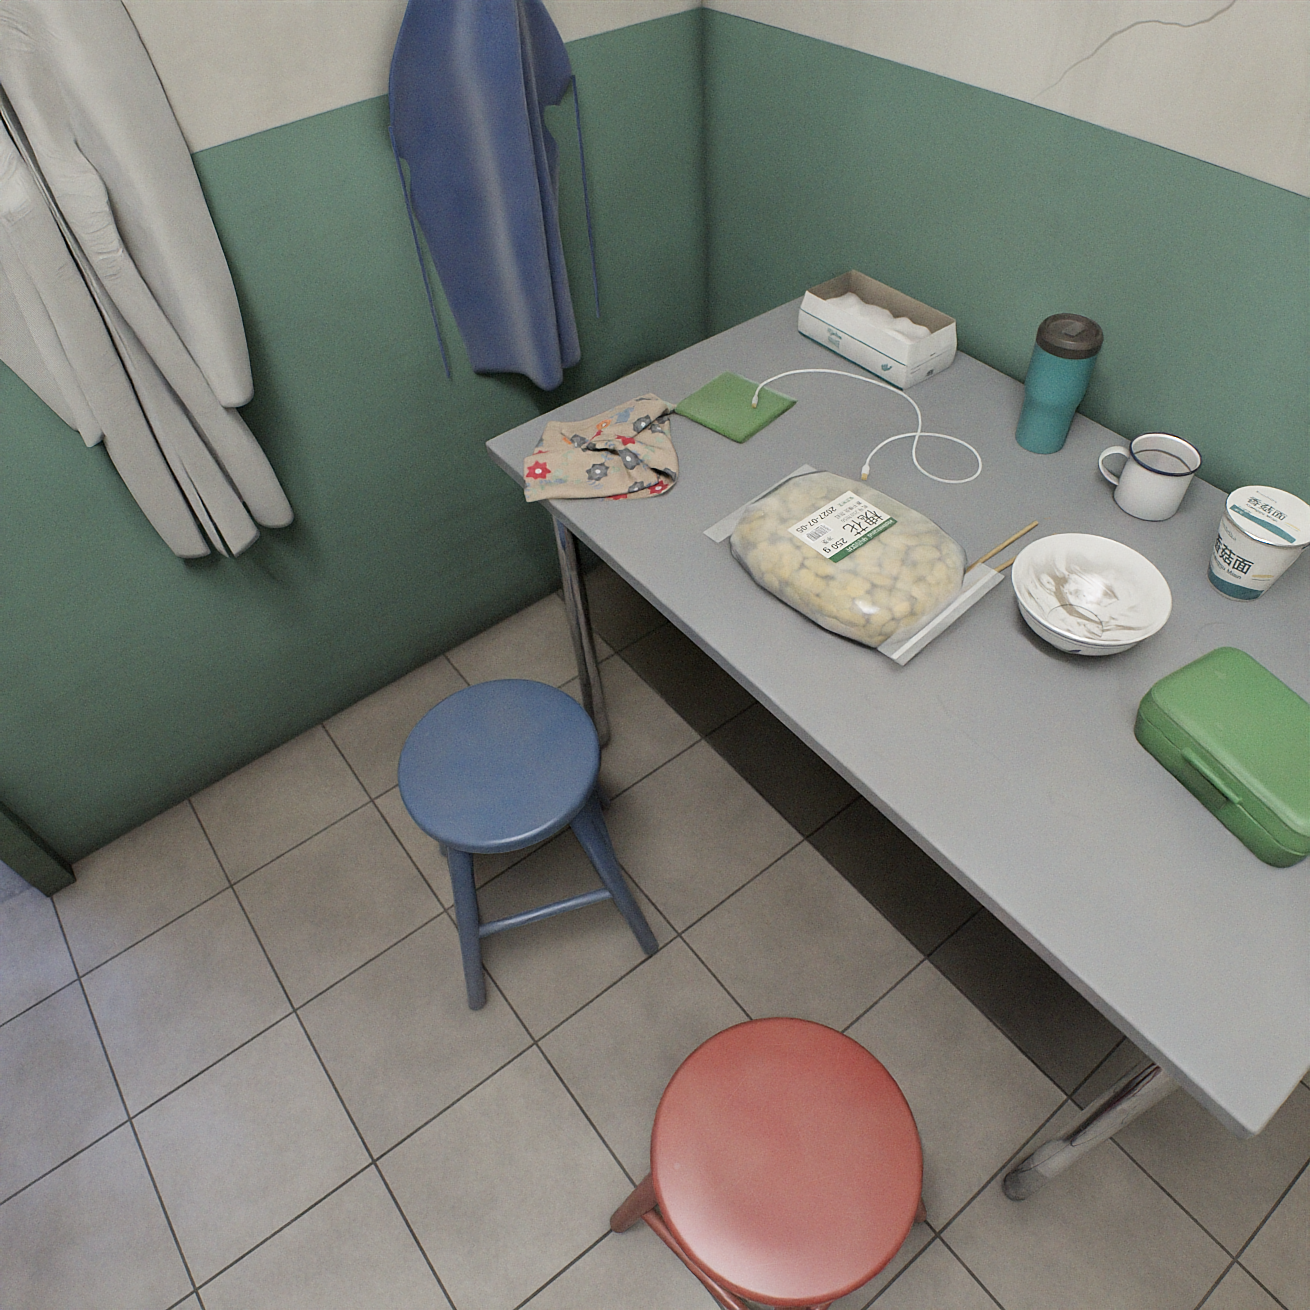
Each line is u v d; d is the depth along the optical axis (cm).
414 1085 144.9
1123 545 102.3
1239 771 82.8
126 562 145.7
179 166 110.9
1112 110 106.4
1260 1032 74.3
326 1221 132.2
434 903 165.7
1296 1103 135.4
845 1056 102.1
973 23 114.5
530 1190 134.2
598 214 162.3
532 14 132.1
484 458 179.6
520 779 128.8
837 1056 102.1
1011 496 120.0
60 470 130.7
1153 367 119.3
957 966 153.3
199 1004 154.9
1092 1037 144.3
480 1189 134.5
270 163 124.2
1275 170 95.5
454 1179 135.6
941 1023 147.3
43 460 128.4
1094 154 110.9
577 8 137.5
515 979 155.8
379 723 193.1
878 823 172.0
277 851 174.1
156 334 116.5
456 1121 141.0
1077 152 112.5
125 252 108.0
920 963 154.1
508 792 127.5
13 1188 135.9
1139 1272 122.6
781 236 163.6
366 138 130.2
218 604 161.3
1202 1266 122.4
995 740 95.1
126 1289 126.6
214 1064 148.0
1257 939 79.6
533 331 149.0
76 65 95.7
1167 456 116.4
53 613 142.7
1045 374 116.6
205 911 166.4
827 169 147.0
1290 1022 74.7
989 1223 128.1
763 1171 95.0
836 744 95.8
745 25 144.6
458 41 123.8
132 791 173.0
